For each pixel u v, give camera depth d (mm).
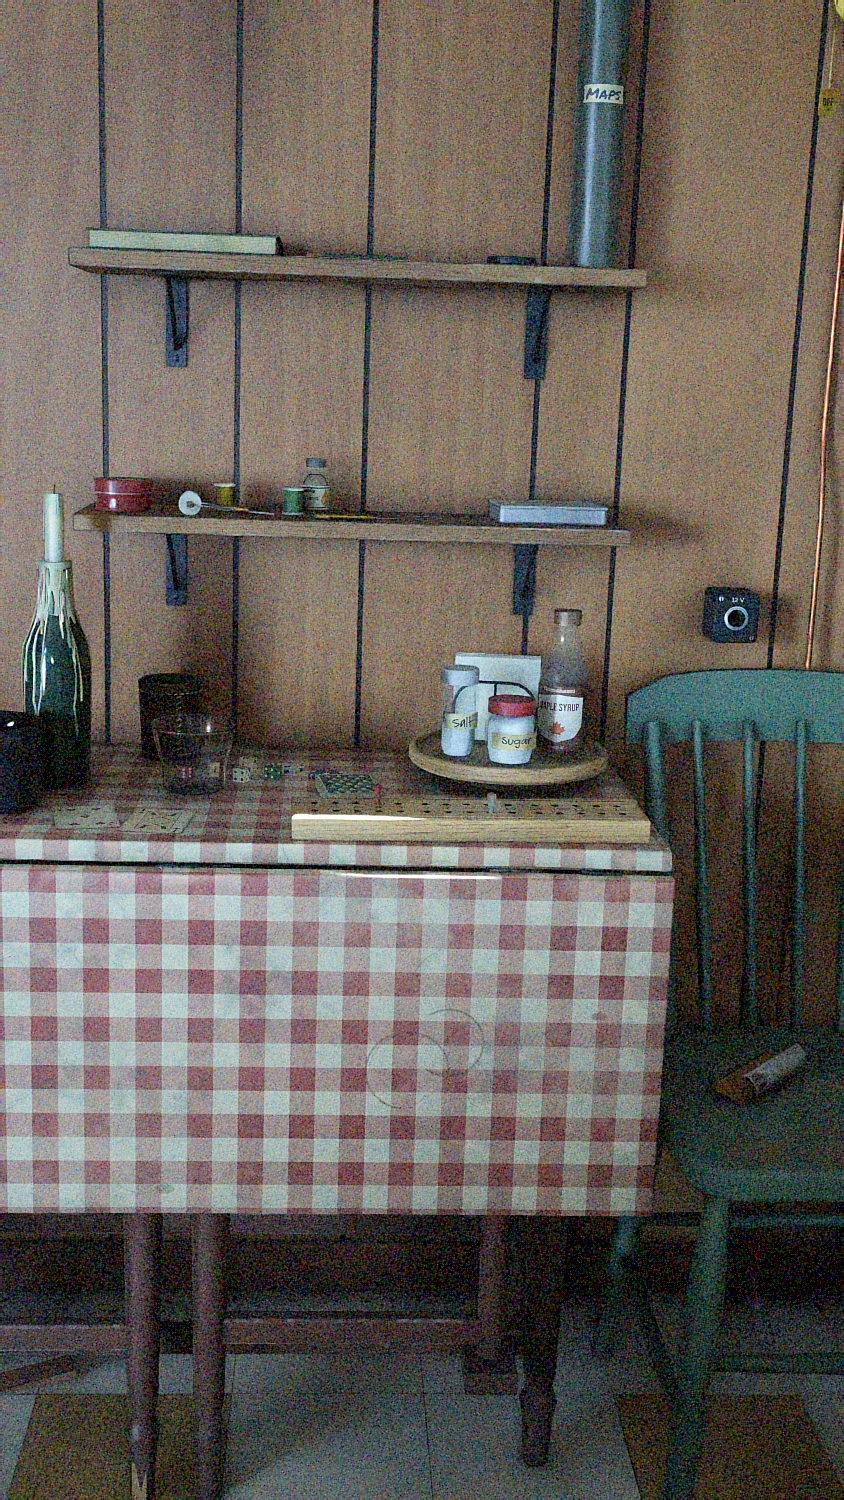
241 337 1966
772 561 2055
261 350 1971
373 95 1915
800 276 1982
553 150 1937
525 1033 1681
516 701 1860
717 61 1925
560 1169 1716
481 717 1982
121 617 2032
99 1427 1943
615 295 1976
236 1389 2021
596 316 1981
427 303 1968
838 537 2053
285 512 1928
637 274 1822
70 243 1934
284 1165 1700
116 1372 2047
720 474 2029
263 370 1976
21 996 1647
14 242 1931
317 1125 1692
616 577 2051
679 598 2060
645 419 2010
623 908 1657
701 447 2020
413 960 1658
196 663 2049
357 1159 1703
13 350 1958
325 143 1924
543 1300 1847
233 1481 1858
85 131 1909
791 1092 1832
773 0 1913
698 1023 2186
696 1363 1702
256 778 1905
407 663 2062
